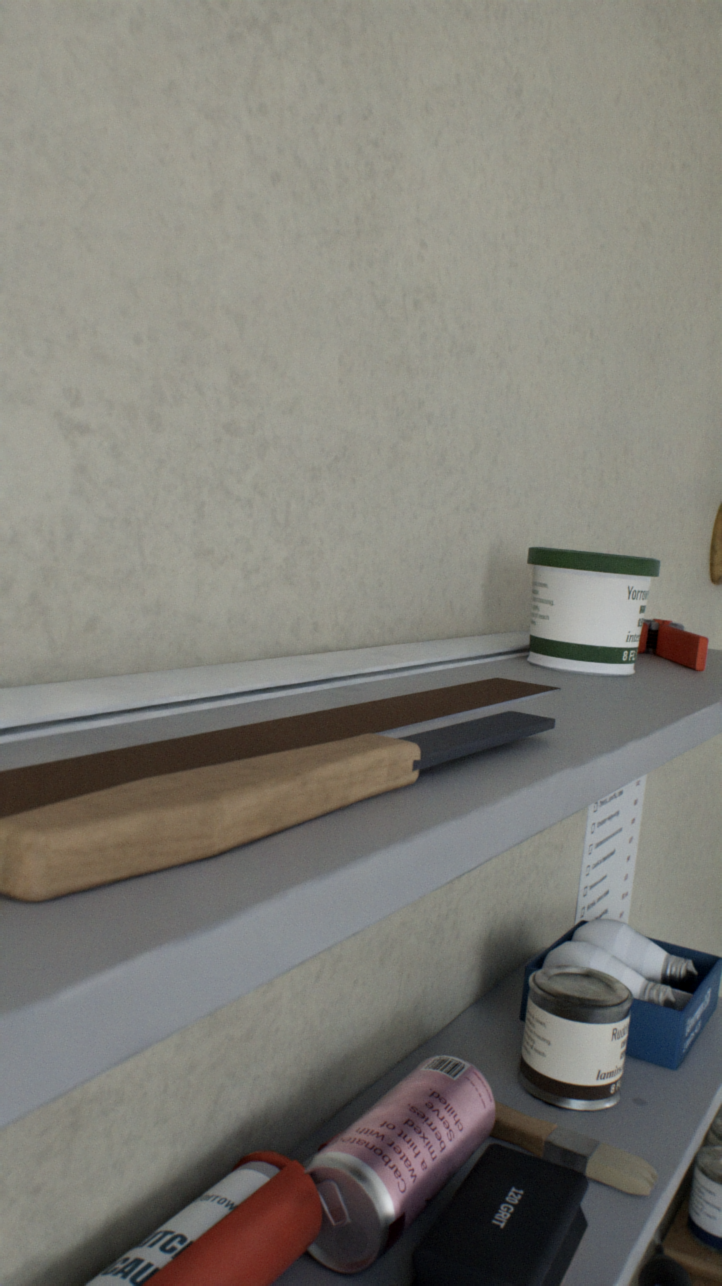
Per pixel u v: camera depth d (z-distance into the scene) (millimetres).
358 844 272
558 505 922
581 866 1121
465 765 377
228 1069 596
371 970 733
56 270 416
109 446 453
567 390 903
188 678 456
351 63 567
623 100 925
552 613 680
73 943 195
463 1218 566
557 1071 748
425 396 688
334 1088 709
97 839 219
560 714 509
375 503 652
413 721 444
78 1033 180
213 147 484
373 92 589
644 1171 664
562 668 678
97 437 446
